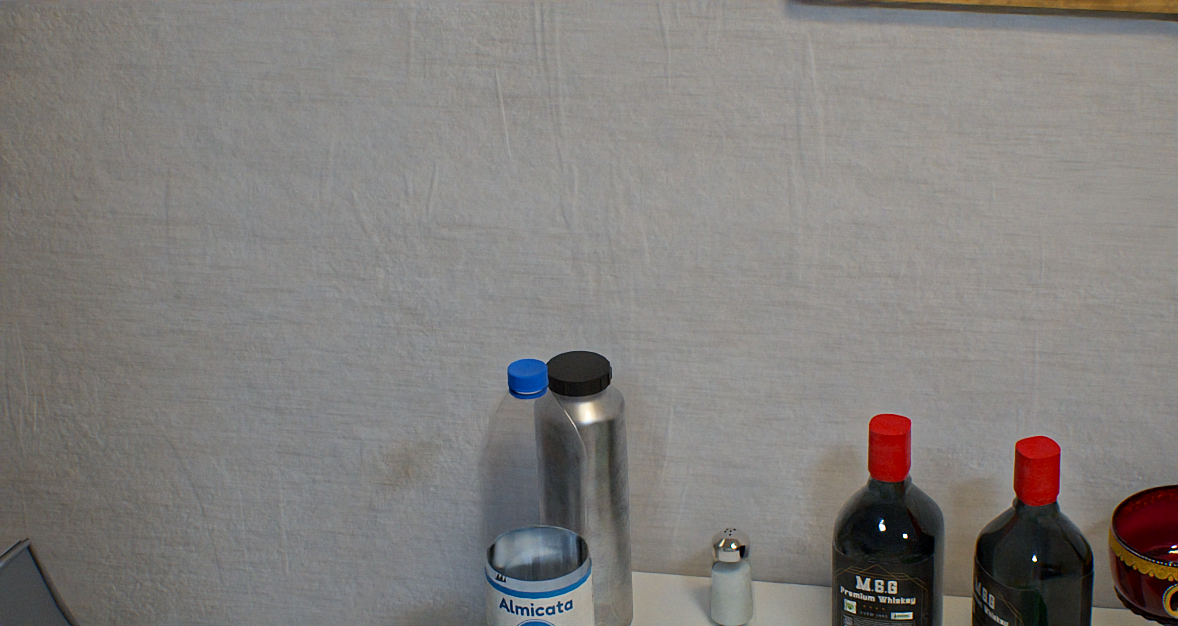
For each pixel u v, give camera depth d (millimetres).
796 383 2565
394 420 2668
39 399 2737
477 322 2601
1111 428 2523
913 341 2522
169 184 2599
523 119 2498
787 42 2415
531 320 2589
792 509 2627
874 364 2540
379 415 2669
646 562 2685
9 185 2633
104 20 2534
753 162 2473
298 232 2595
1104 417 2519
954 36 2382
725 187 2489
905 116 2425
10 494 2797
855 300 2515
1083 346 2491
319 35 2499
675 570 2683
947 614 2607
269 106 2541
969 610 2610
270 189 2580
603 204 2520
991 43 2379
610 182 2509
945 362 2525
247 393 2687
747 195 2489
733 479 2624
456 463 2676
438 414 2655
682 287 2543
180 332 2670
